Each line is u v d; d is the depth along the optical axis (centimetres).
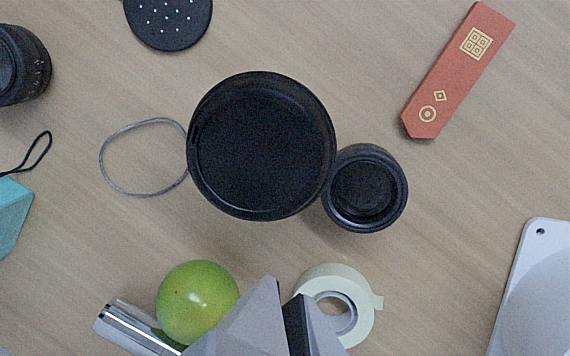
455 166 28.5
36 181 32.6
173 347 31.7
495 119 27.5
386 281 31.2
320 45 27.7
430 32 26.7
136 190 31.8
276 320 12.3
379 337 32.4
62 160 31.9
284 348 11.7
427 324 31.6
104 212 32.6
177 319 27.5
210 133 18.9
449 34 26.6
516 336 27.5
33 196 32.8
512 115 27.3
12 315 36.0
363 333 30.2
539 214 28.7
